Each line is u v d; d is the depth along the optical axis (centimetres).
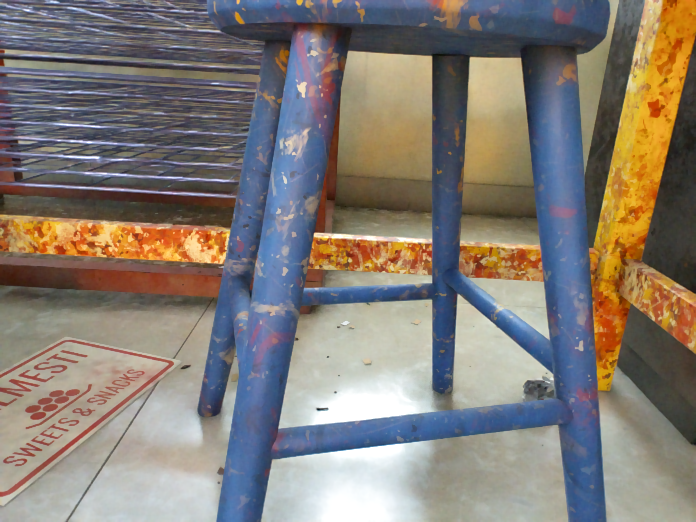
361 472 56.4
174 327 85.9
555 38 31.5
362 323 91.5
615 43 86.5
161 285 92.7
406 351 82.7
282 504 51.5
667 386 69.5
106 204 161.3
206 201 157.6
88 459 55.9
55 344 78.2
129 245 70.3
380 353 81.6
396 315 95.5
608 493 55.6
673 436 65.7
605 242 69.3
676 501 55.0
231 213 159.7
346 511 51.1
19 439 58.0
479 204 177.2
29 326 83.4
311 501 52.1
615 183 67.6
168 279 92.4
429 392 72.0
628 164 64.9
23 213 146.1
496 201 176.8
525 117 169.3
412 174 175.1
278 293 32.9
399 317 94.8
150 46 81.5
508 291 110.4
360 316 94.2
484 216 175.7
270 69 46.7
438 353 68.6
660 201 71.6
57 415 62.4
